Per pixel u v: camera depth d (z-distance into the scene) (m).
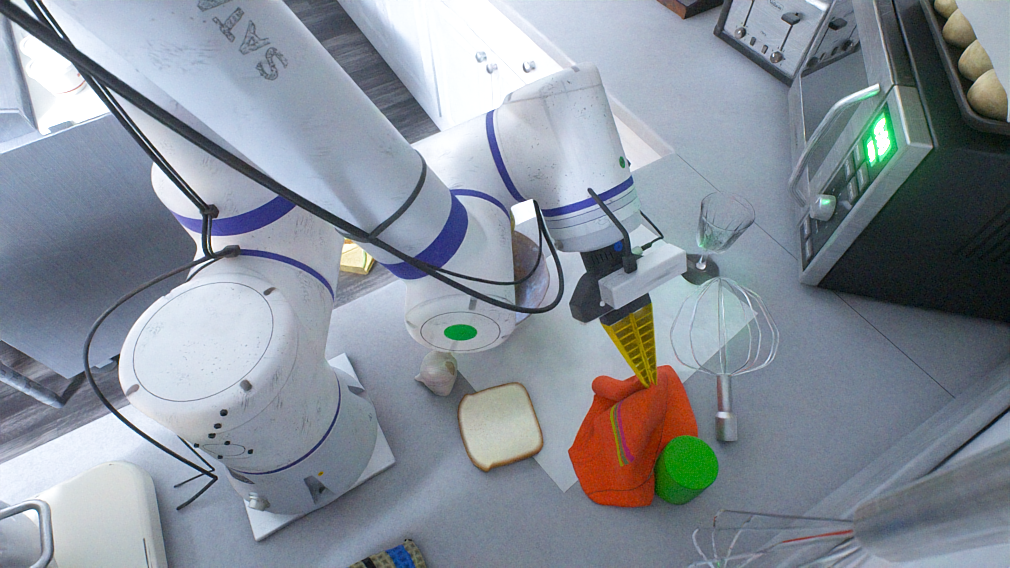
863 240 0.743
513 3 1.367
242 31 0.280
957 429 0.624
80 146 1.238
